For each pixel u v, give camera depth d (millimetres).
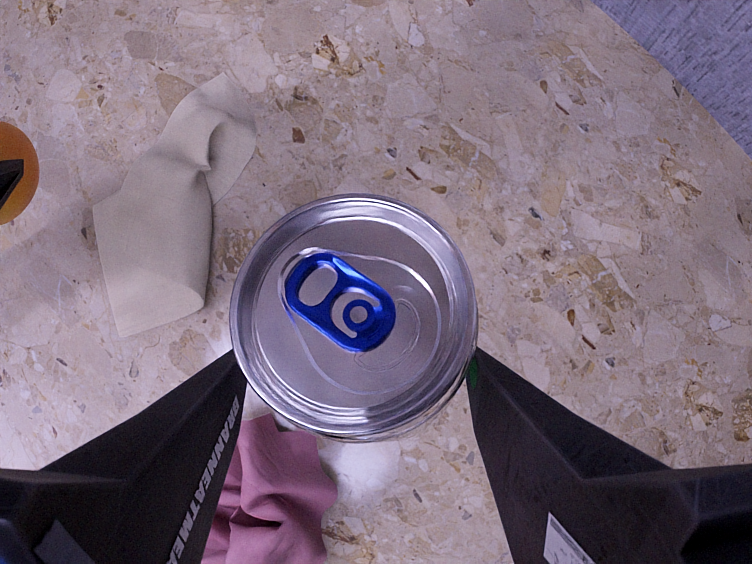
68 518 53
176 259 387
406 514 393
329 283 114
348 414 106
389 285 112
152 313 402
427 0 444
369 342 107
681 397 413
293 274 114
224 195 416
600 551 65
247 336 112
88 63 425
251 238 413
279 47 433
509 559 392
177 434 84
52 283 402
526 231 423
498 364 113
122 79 424
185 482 87
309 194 419
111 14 432
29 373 392
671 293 423
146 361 399
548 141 433
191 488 90
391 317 108
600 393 410
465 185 425
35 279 402
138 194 400
